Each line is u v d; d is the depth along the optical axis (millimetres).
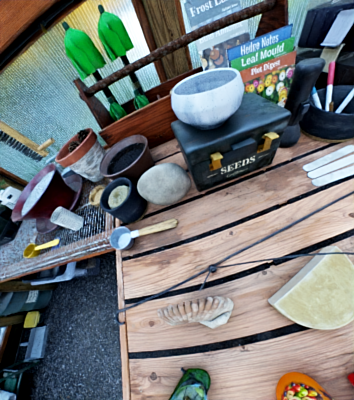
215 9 343
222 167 271
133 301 251
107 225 401
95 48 308
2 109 438
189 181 291
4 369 814
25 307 1018
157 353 192
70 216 391
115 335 866
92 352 845
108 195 340
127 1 315
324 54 301
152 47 405
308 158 272
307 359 134
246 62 303
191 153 224
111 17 261
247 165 281
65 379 795
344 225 190
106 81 347
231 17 281
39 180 515
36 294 1107
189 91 243
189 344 186
